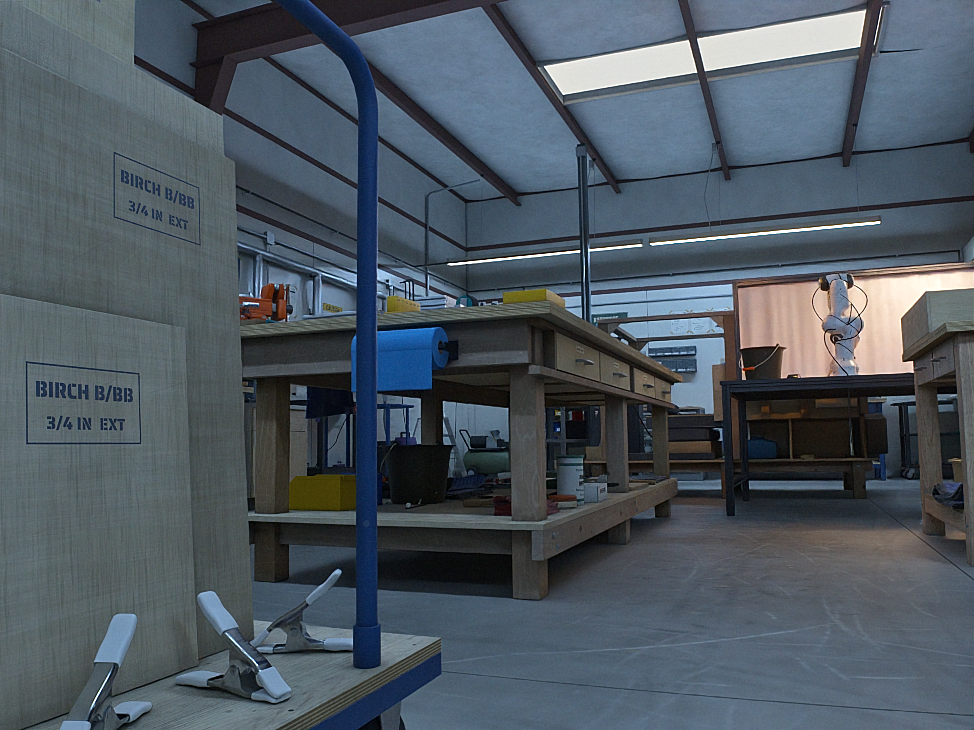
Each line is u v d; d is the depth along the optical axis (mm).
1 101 814
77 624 807
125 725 751
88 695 695
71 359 844
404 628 2029
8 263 803
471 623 2078
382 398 8574
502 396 5246
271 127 7001
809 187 9603
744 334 6220
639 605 2272
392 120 8376
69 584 805
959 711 1306
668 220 10207
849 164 9454
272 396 2789
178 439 983
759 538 3748
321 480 2879
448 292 10558
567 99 8018
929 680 1485
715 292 9900
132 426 915
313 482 2890
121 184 965
